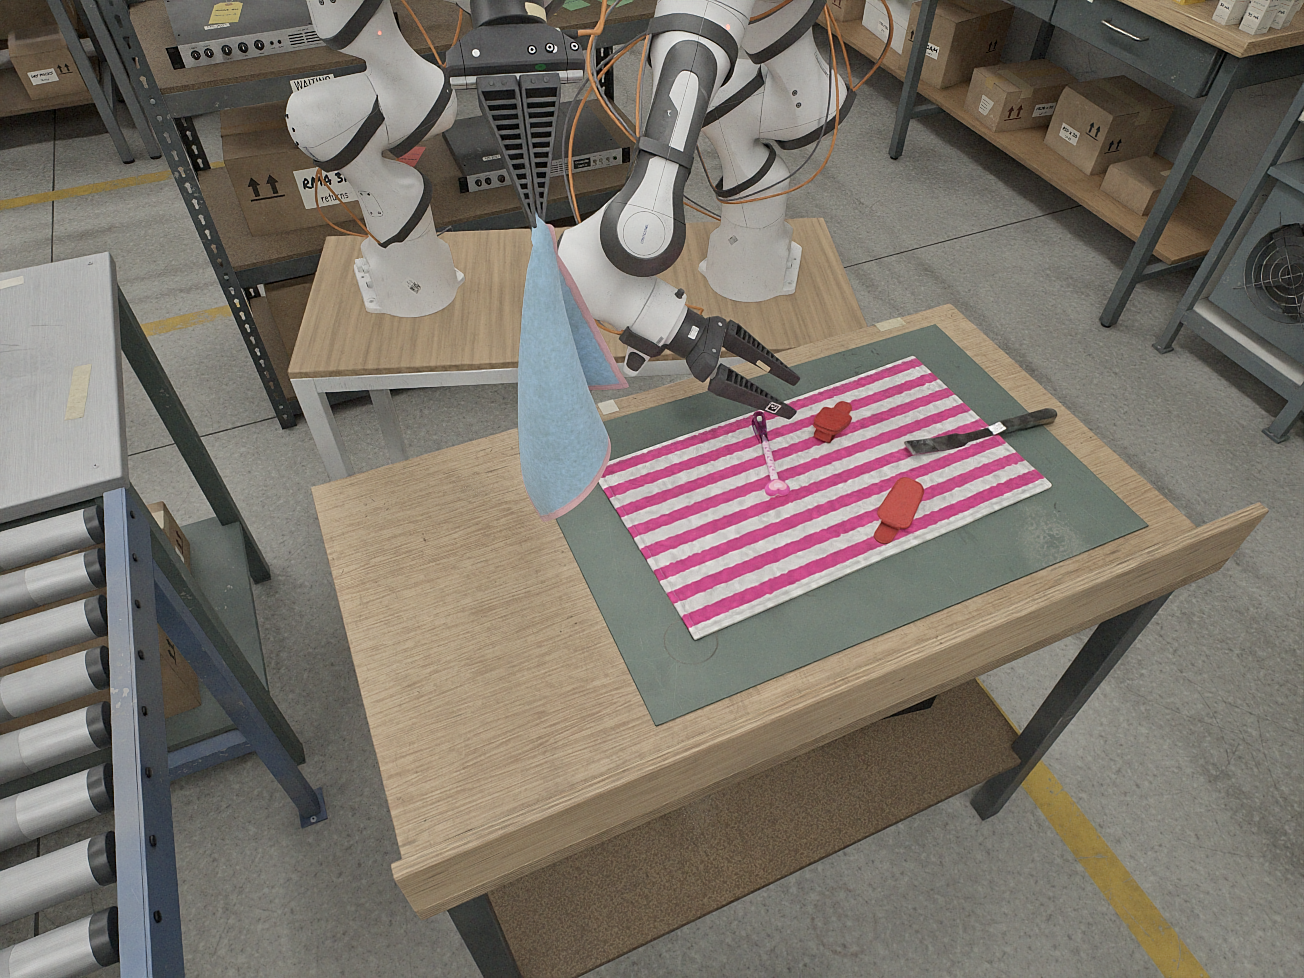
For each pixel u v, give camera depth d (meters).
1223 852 1.697
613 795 0.803
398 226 1.414
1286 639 2.025
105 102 3.248
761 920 1.604
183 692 1.594
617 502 1.129
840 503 1.133
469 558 1.076
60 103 3.352
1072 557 1.089
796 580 1.050
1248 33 2.124
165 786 0.933
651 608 1.026
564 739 0.918
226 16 1.895
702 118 0.979
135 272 2.938
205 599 1.405
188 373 2.598
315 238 2.155
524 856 0.817
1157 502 1.152
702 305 1.563
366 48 1.213
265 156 2.034
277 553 2.154
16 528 1.078
